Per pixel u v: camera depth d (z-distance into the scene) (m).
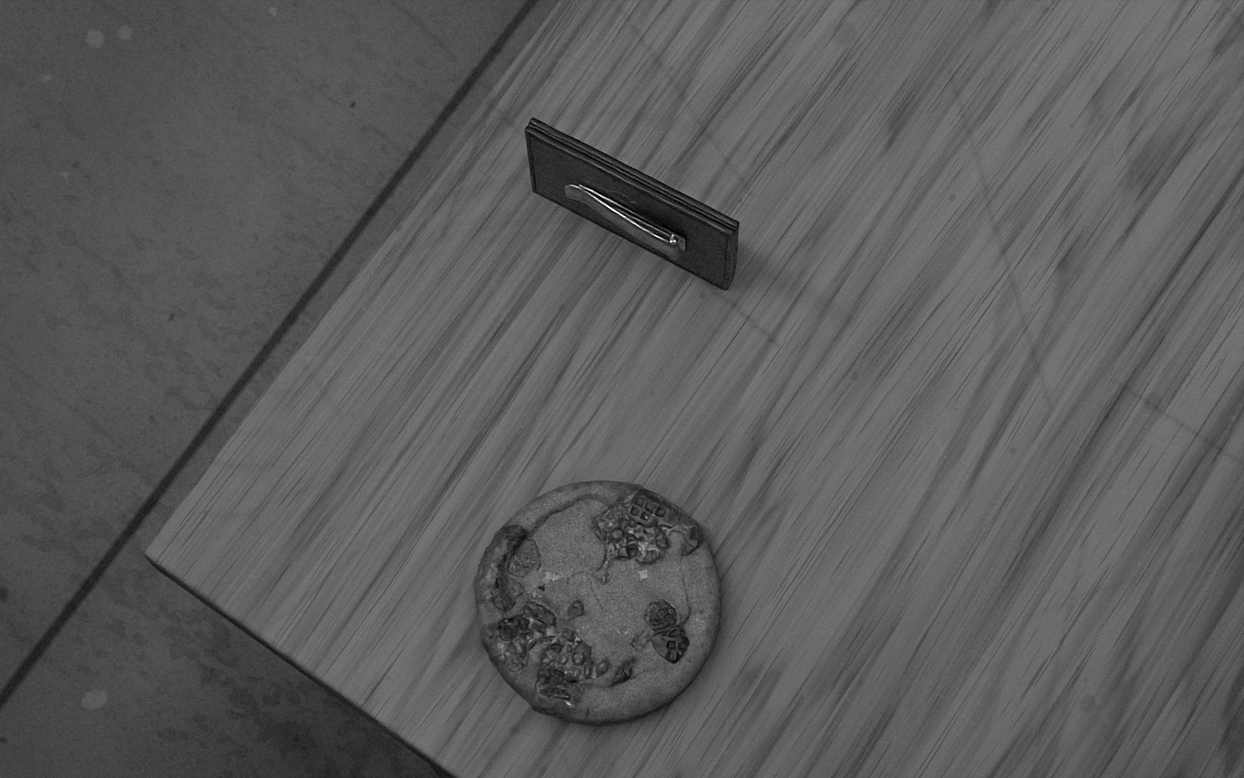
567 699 0.960
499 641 0.967
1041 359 1.015
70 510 1.878
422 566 0.994
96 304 1.924
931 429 1.007
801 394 1.012
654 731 0.974
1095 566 0.990
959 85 1.049
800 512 0.998
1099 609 0.985
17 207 1.947
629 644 0.968
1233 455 1.002
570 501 0.984
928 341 1.018
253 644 1.847
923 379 1.013
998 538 0.994
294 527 0.999
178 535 0.999
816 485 1.001
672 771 0.970
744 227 1.033
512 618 0.973
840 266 1.027
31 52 1.984
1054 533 0.994
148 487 1.882
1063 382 1.012
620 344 1.019
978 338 1.018
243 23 1.989
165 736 1.829
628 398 1.013
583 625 0.971
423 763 1.821
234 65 1.978
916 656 0.981
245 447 1.009
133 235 1.939
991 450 1.004
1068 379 1.012
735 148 1.042
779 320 1.021
